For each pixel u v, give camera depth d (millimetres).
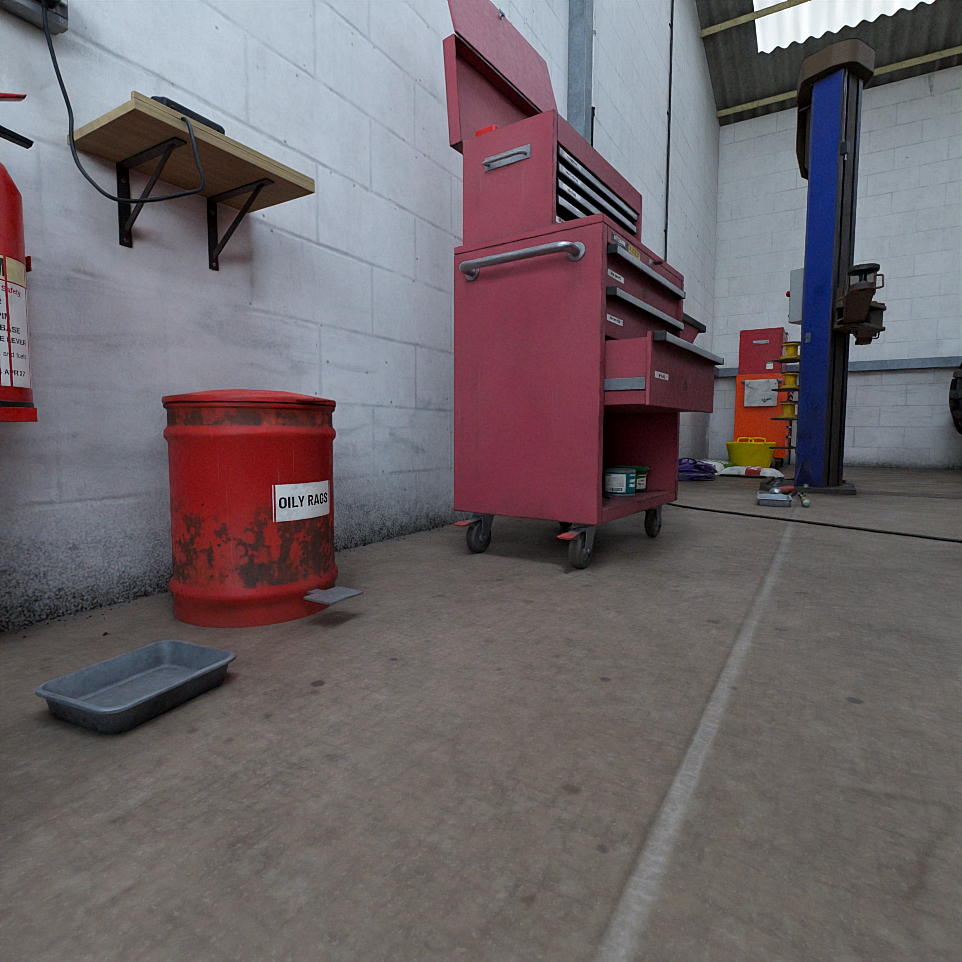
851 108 3484
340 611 1167
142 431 1235
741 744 672
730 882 465
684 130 5342
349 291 1744
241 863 484
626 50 3841
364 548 1803
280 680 841
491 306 1617
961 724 720
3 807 555
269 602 1081
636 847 504
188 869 477
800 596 1287
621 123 3817
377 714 741
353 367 1773
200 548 1060
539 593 1303
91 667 789
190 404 1036
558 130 1513
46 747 660
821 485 3606
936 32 5471
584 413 1472
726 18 5648
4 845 504
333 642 994
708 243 6568
